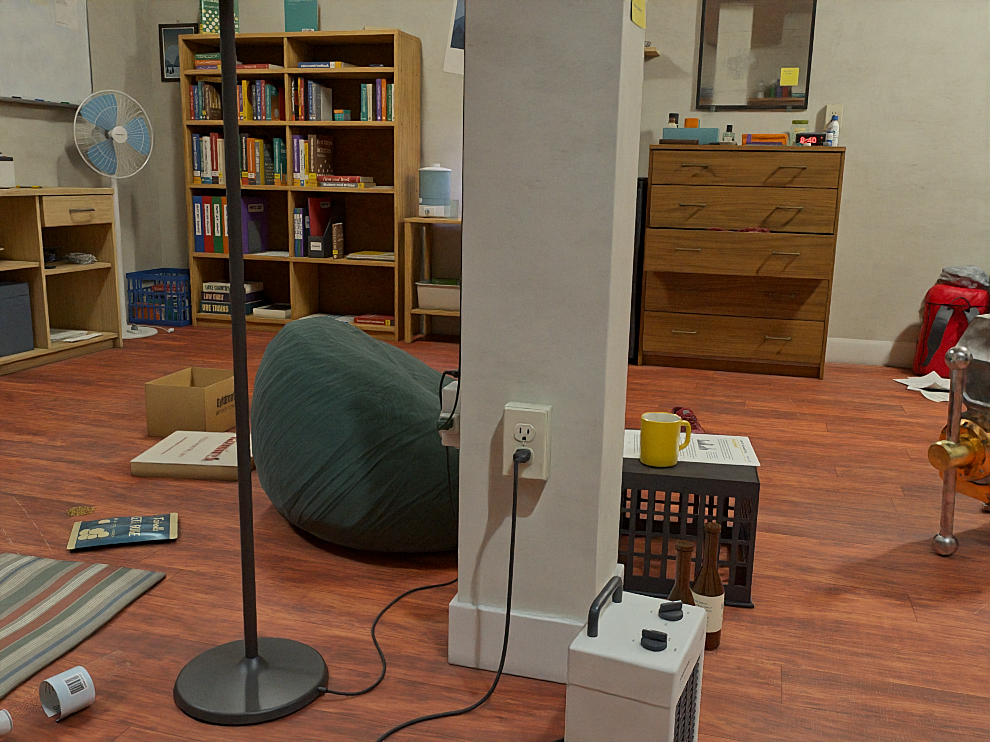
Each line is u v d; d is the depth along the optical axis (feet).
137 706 4.736
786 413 11.001
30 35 13.793
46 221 12.450
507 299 4.718
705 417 10.736
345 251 16.136
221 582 6.178
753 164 12.577
